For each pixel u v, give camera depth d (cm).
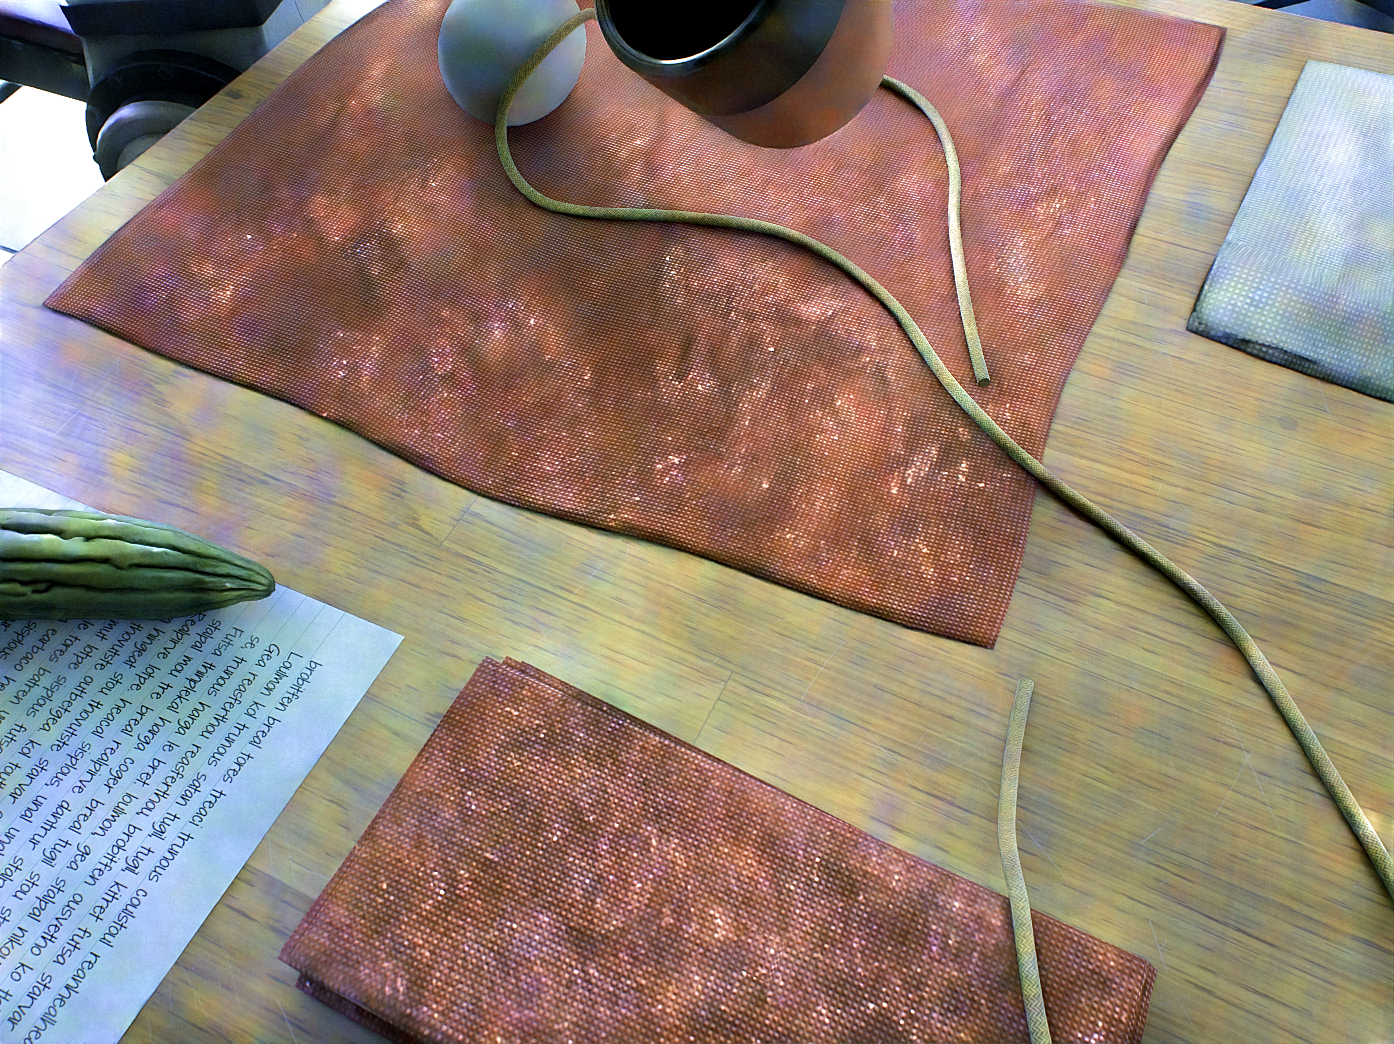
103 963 32.8
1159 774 35.8
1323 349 45.7
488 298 48.6
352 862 32.5
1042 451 43.3
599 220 51.4
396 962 30.8
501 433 44.1
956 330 47.1
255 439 44.2
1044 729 36.7
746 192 52.5
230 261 50.0
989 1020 29.8
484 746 34.4
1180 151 53.8
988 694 37.4
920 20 60.4
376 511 42.1
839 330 47.2
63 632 39.2
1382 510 41.6
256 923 33.4
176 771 36.2
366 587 40.1
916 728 36.7
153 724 37.1
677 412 44.7
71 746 36.7
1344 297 46.3
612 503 42.1
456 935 31.2
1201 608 39.3
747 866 32.2
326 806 35.4
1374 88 55.5
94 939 33.2
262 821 35.2
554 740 34.4
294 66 58.7
